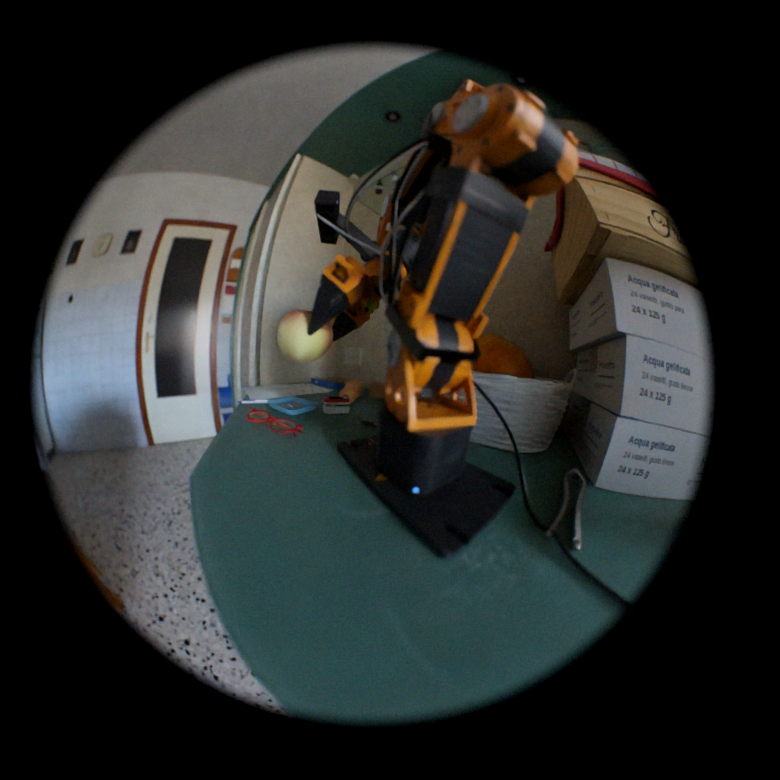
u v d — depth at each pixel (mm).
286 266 689
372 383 680
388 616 54
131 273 538
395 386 193
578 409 246
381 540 117
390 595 69
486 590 60
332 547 106
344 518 139
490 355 281
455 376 178
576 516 81
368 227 746
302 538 110
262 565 76
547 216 253
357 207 789
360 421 395
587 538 57
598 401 161
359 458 227
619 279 73
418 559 97
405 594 69
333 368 973
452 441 163
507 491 151
